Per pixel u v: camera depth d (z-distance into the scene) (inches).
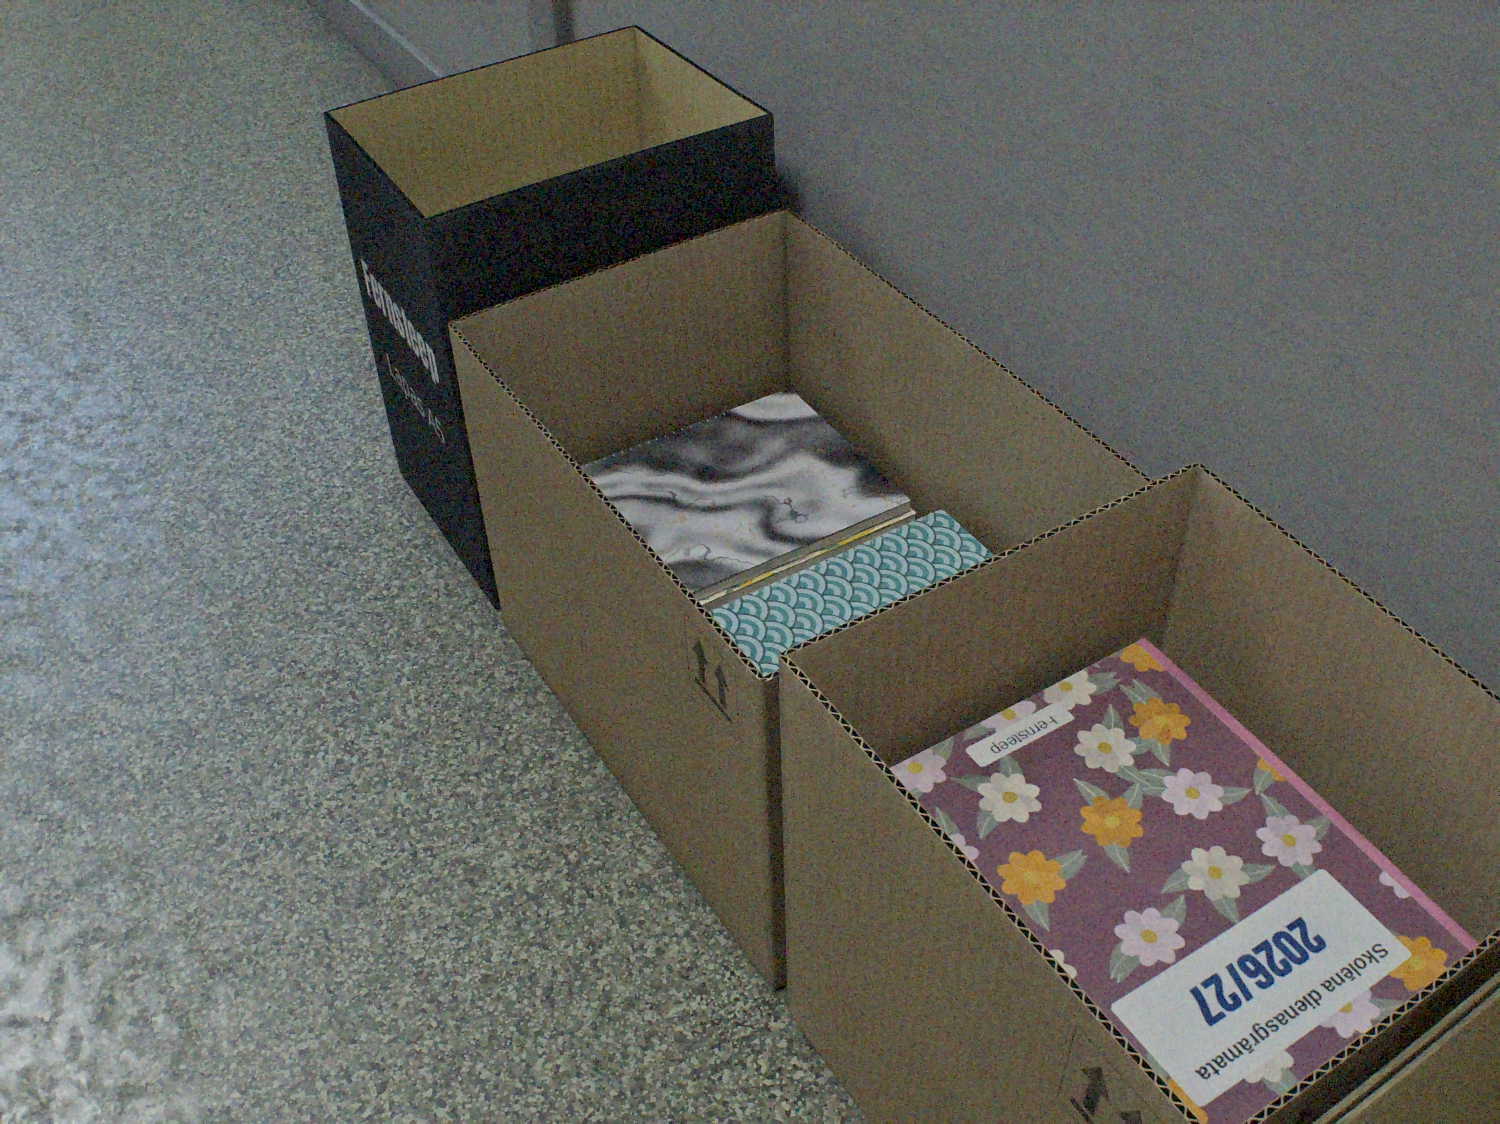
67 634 41.52
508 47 55.50
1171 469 31.26
